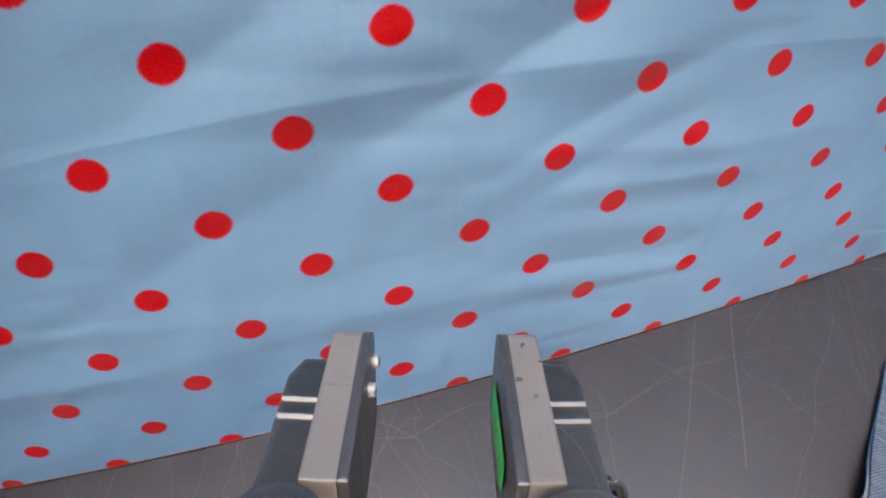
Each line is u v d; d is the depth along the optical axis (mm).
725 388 295
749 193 249
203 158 154
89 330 187
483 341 270
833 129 233
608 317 291
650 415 285
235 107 146
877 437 270
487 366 289
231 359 223
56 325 181
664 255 264
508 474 88
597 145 197
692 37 174
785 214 273
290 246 188
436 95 163
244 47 135
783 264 315
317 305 215
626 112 190
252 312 206
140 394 222
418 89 159
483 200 200
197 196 162
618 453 272
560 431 93
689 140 210
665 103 192
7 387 195
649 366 302
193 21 126
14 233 150
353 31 141
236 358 223
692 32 172
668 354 307
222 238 177
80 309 179
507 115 176
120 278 175
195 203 164
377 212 189
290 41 138
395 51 149
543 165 196
